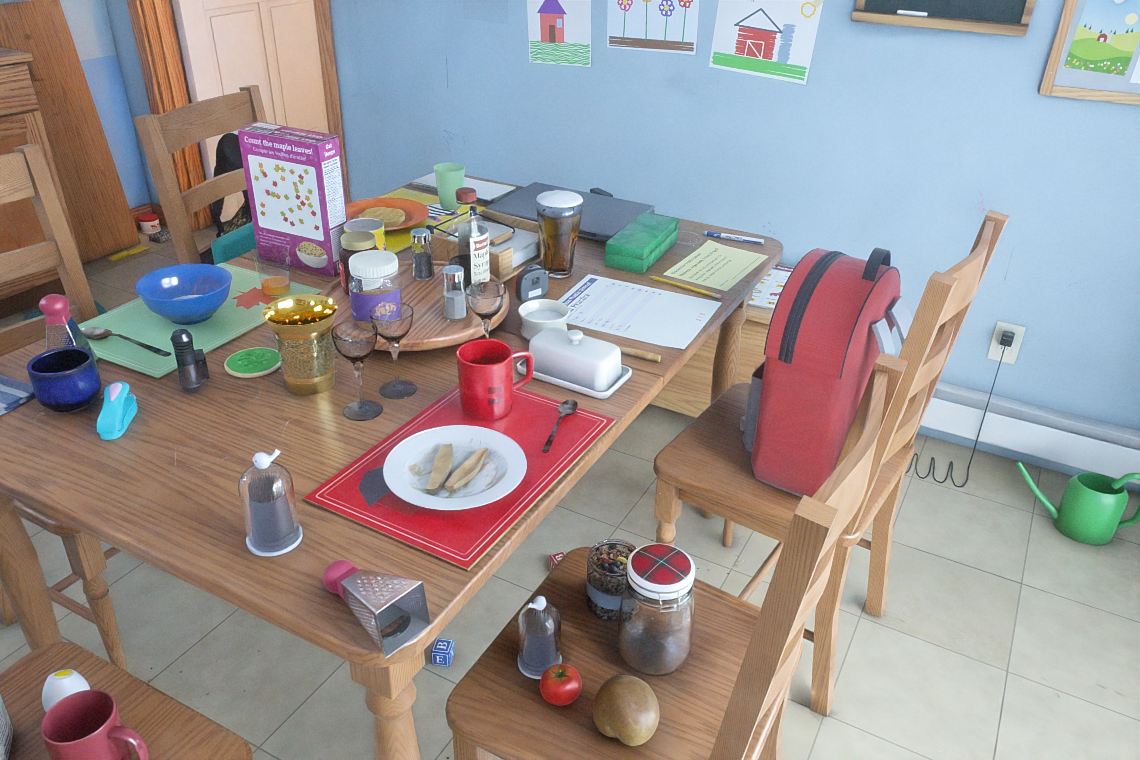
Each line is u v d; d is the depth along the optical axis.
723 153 2.628
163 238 3.843
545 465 1.241
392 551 1.089
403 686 1.077
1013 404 2.511
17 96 2.976
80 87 3.523
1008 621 2.052
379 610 0.921
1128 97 2.092
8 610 1.956
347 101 3.221
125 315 1.602
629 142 2.758
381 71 3.093
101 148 3.625
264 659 1.903
